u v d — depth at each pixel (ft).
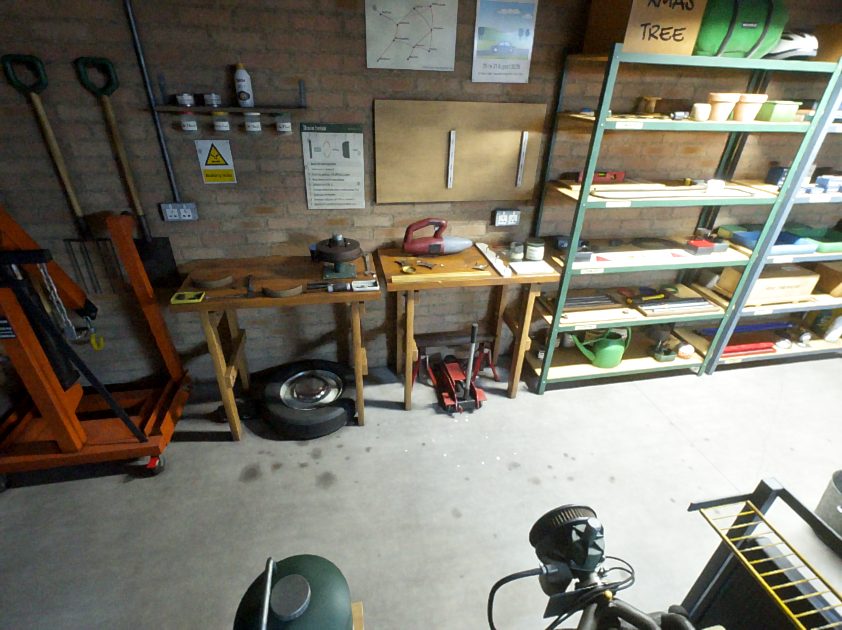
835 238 9.051
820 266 9.568
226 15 5.782
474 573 5.489
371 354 9.053
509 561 5.640
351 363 9.068
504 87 6.943
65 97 5.879
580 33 6.768
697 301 8.777
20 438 6.463
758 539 3.047
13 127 5.926
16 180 6.244
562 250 8.034
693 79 7.499
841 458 7.403
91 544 5.656
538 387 8.585
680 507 6.443
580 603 2.901
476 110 6.973
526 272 7.074
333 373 8.364
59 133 6.064
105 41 5.668
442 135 7.062
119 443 6.441
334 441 7.363
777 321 10.842
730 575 3.276
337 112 6.639
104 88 5.913
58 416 5.921
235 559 5.546
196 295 6.012
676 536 6.029
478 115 7.018
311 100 6.486
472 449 7.307
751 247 8.351
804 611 2.714
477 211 7.927
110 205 6.657
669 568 5.628
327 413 7.319
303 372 8.370
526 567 5.578
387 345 9.022
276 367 8.749
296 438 7.395
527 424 7.877
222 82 6.148
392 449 7.249
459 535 5.935
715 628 2.448
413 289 6.714
